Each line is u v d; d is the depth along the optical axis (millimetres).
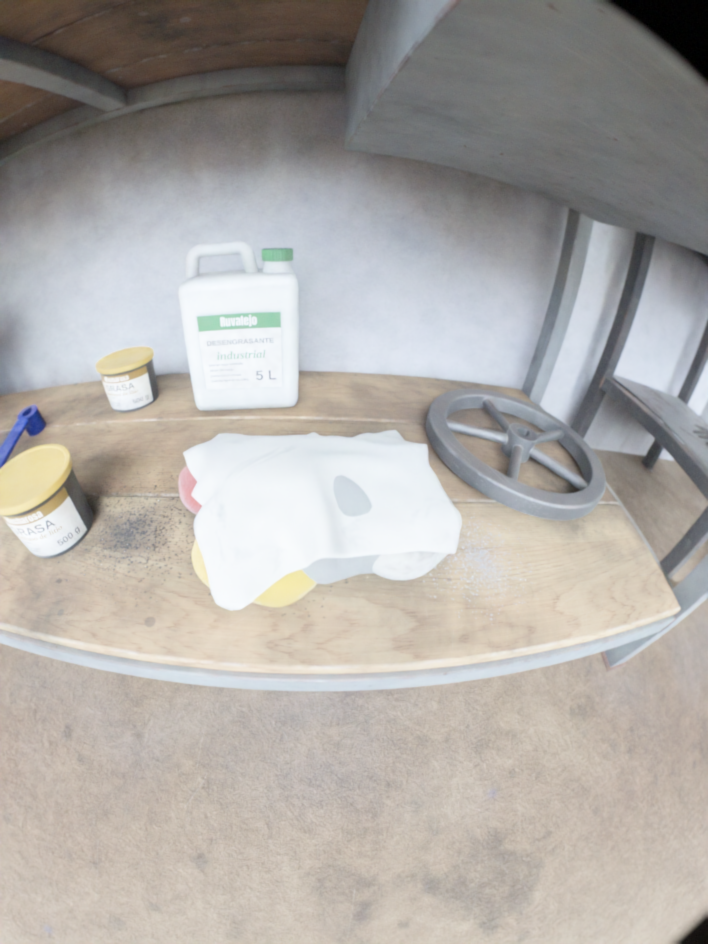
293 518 302
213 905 215
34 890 169
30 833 238
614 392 601
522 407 580
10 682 406
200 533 315
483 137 190
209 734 393
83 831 265
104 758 350
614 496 468
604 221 309
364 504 314
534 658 287
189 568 360
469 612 315
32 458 353
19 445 550
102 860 239
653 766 243
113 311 689
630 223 243
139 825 288
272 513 301
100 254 587
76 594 329
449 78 98
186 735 389
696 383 557
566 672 417
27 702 388
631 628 283
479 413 612
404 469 352
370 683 297
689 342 552
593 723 342
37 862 207
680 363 613
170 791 329
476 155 254
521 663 288
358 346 756
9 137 275
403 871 246
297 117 399
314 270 636
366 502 316
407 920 190
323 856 272
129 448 524
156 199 514
